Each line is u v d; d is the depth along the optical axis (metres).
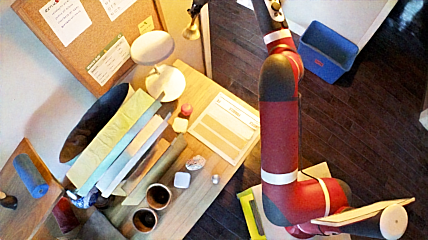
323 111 2.121
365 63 2.319
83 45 0.706
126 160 0.722
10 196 0.576
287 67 0.549
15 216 0.580
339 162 1.939
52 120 0.778
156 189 0.999
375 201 1.786
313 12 2.101
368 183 1.852
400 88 2.199
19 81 0.564
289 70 0.549
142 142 0.742
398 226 0.369
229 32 2.483
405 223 0.369
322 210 0.608
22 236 0.556
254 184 1.903
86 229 0.934
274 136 0.575
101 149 0.635
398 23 2.584
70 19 0.598
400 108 2.110
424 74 2.271
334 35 2.091
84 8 0.617
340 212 0.586
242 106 1.179
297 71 0.577
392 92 2.182
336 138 2.020
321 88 2.210
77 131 0.685
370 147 1.973
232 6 2.637
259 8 0.670
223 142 1.108
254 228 1.576
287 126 0.563
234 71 2.297
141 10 0.835
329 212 0.612
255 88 2.223
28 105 0.641
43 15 0.509
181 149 1.075
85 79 0.803
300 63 0.661
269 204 0.629
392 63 2.324
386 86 2.210
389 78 2.247
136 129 0.634
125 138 0.609
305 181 0.672
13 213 0.583
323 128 2.060
